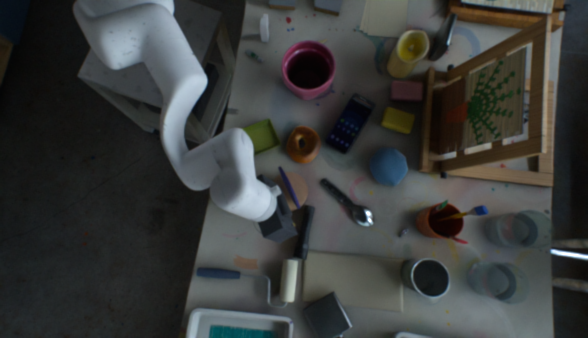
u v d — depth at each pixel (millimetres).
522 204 1093
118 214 1798
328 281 1032
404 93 1113
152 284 1745
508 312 1038
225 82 1706
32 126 1862
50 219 1785
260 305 1017
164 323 1717
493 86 964
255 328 1003
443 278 967
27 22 1956
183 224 1798
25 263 1748
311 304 1013
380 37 1177
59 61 1926
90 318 1714
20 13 1819
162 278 1751
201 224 1801
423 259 945
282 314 1015
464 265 1056
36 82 1902
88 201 1805
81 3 749
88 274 1746
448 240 1067
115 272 1750
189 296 1016
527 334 1030
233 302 1017
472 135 994
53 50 1935
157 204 1812
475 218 1081
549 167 1101
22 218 1783
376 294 1030
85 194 1811
